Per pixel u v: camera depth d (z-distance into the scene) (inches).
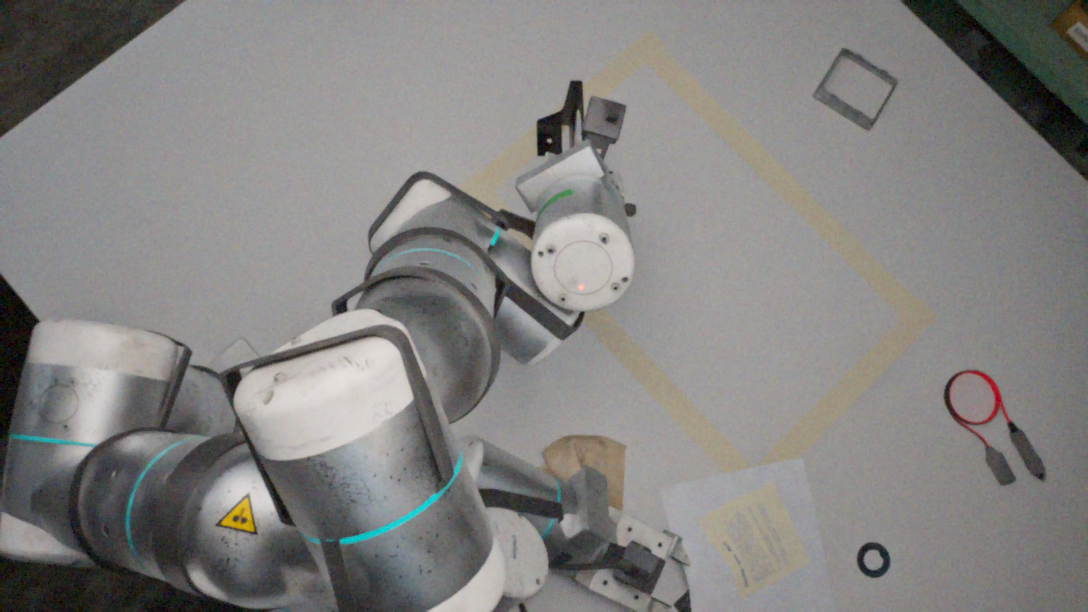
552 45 47.66
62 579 70.51
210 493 18.78
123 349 26.28
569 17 48.08
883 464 44.07
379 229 29.50
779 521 43.09
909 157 47.69
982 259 46.74
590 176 33.09
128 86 45.58
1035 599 43.17
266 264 44.11
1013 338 45.93
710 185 46.57
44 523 24.17
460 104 46.59
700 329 44.90
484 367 20.91
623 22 48.23
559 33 47.83
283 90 46.10
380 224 30.38
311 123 45.82
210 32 46.51
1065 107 63.41
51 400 25.32
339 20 47.14
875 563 43.02
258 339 43.30
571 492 36.28
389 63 46.81
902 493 43.83
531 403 43.54
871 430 44.40
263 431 15.40
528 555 32.24
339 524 15.95
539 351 31.37
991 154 48.06
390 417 15.71
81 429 25.35
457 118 46.41
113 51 80.18
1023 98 63.33
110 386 25.92
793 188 46.85
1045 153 48.30
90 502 22.02
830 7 49.30
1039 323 46.20
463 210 29.57
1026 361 45.71
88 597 70.36
